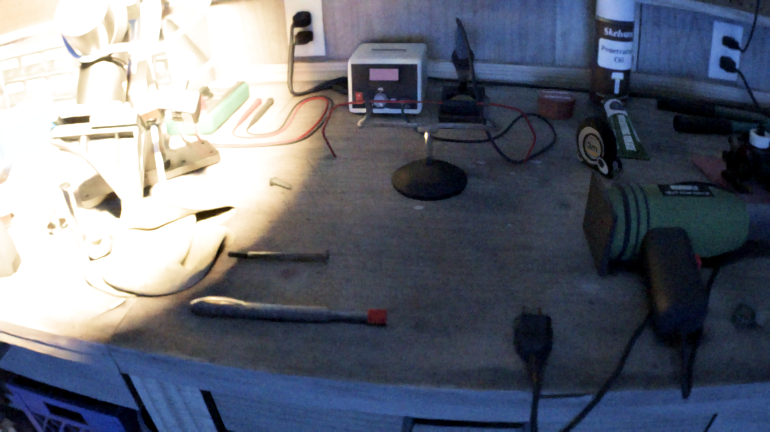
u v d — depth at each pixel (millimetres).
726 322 394
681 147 689
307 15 915
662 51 852
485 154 687
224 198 628
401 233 546
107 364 442
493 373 383
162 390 526
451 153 693
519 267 487
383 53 806
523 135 733
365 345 417
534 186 611
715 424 430
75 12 431
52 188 691
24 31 1000
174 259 473
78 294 483
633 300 434
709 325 394
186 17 852
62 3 430
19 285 497
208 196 607
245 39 983
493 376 380
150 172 656
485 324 428
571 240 517
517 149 696
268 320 447
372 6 914
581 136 638
